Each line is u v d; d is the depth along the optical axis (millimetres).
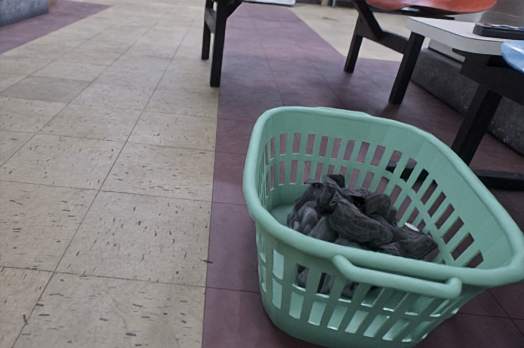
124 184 1057
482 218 637
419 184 1204
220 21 1749
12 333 632
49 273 752
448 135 1601
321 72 2356
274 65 2409
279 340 665
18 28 2712
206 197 1035
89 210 940
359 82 2226
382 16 5612
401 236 741
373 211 766
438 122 1733
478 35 916
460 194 715
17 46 2269
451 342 692
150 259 810
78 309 685
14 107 1462
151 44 2631
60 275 750
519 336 717
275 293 752
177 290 743
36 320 658
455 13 1555
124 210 953
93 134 1316
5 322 649
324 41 3331
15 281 728
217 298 734
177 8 4406
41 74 1844
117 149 1234
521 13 1610
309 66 2467
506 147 1540
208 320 688
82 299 705
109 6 4070
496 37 902
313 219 857
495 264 559
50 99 1567
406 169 1204
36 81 1748
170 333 658
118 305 700
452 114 1853
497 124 1614
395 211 783
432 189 1183
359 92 2045
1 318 655
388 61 2821
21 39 2431
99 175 1086
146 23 3348
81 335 640
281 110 941
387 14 5943
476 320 742
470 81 1812
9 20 2795
